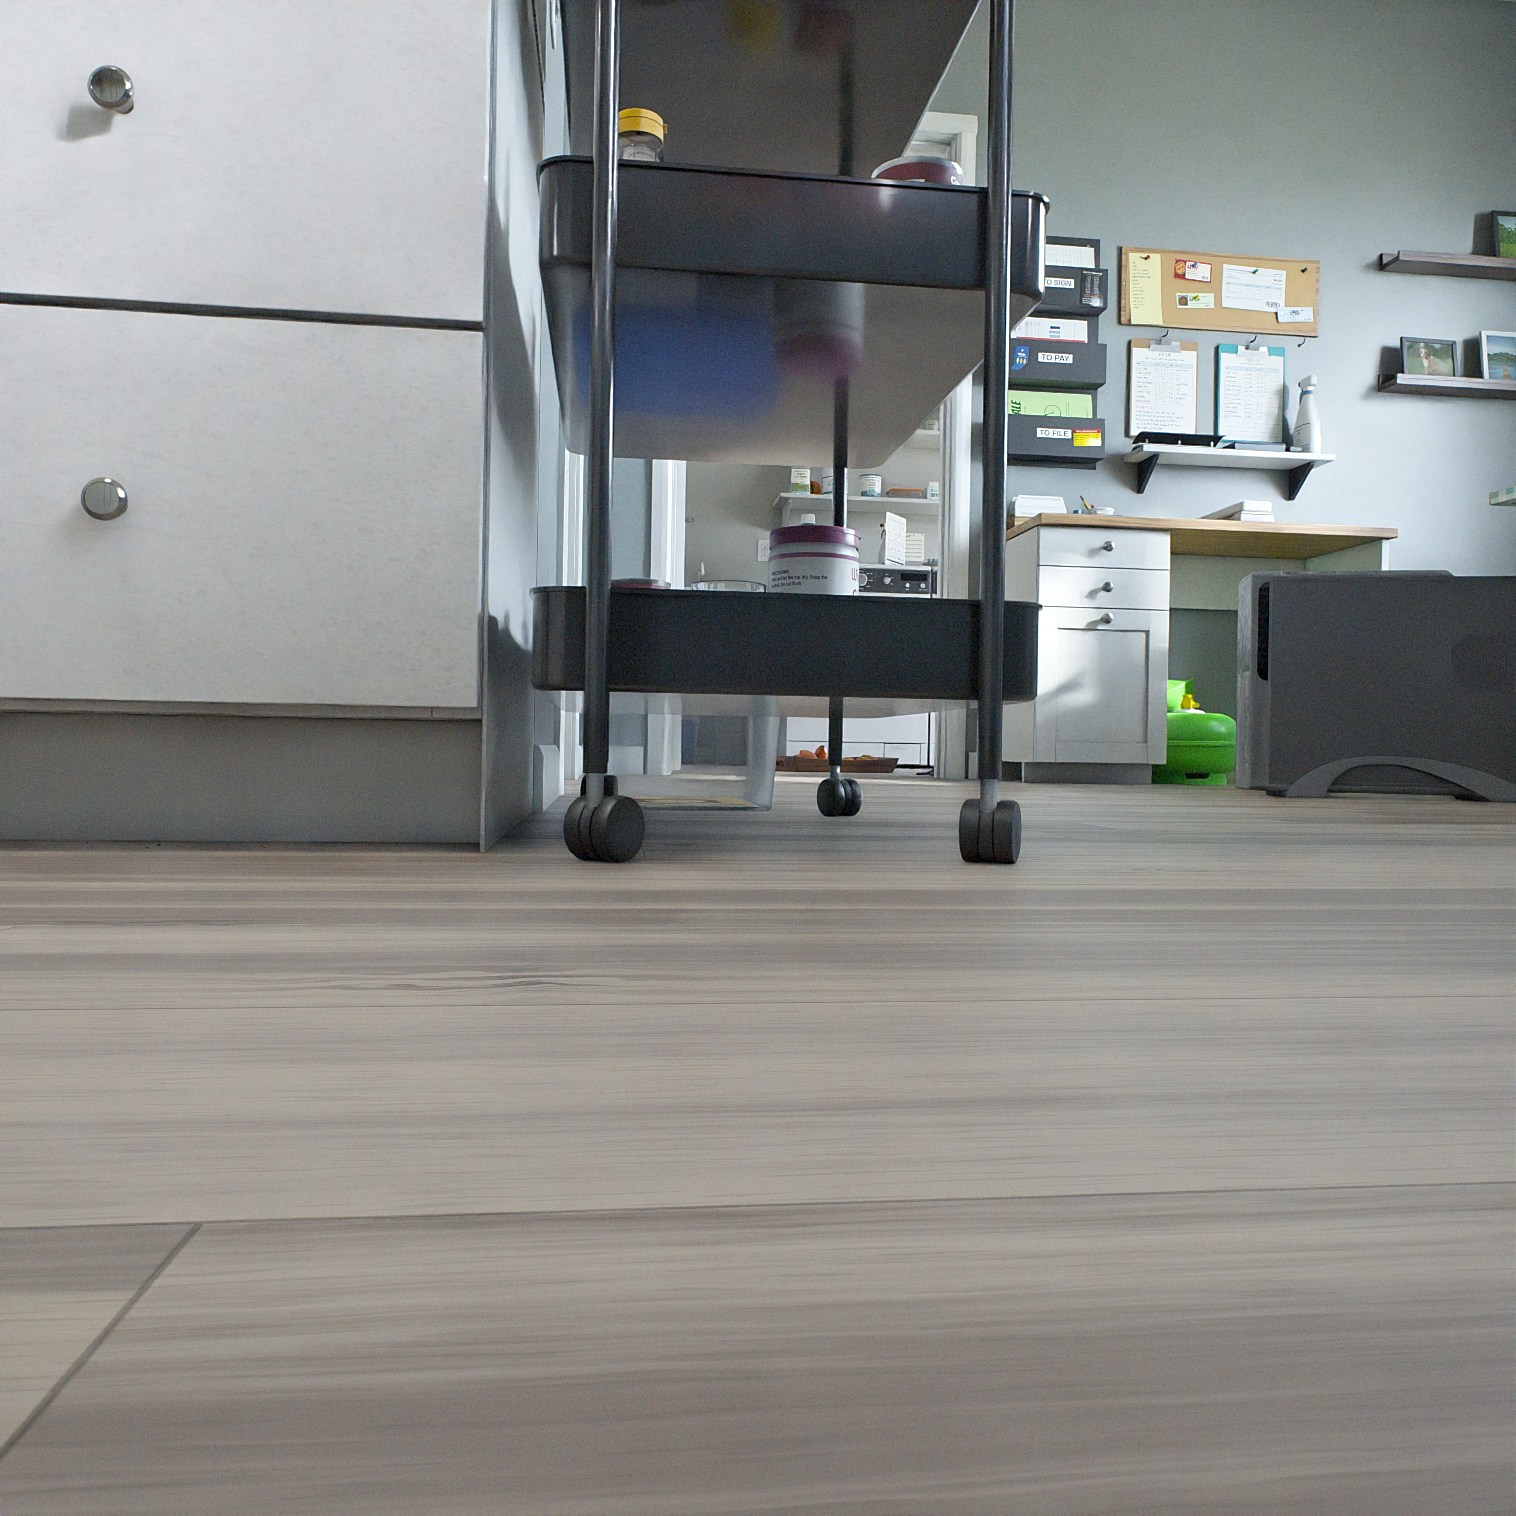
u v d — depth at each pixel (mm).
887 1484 140
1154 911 660
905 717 5768
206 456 896
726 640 913
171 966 452
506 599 1099
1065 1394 161
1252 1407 158
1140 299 3874
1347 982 460
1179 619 3910
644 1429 151
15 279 879
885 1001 411
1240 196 3930
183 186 893
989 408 919
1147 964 492
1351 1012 406
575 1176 239
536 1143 258
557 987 425
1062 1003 412
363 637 911
